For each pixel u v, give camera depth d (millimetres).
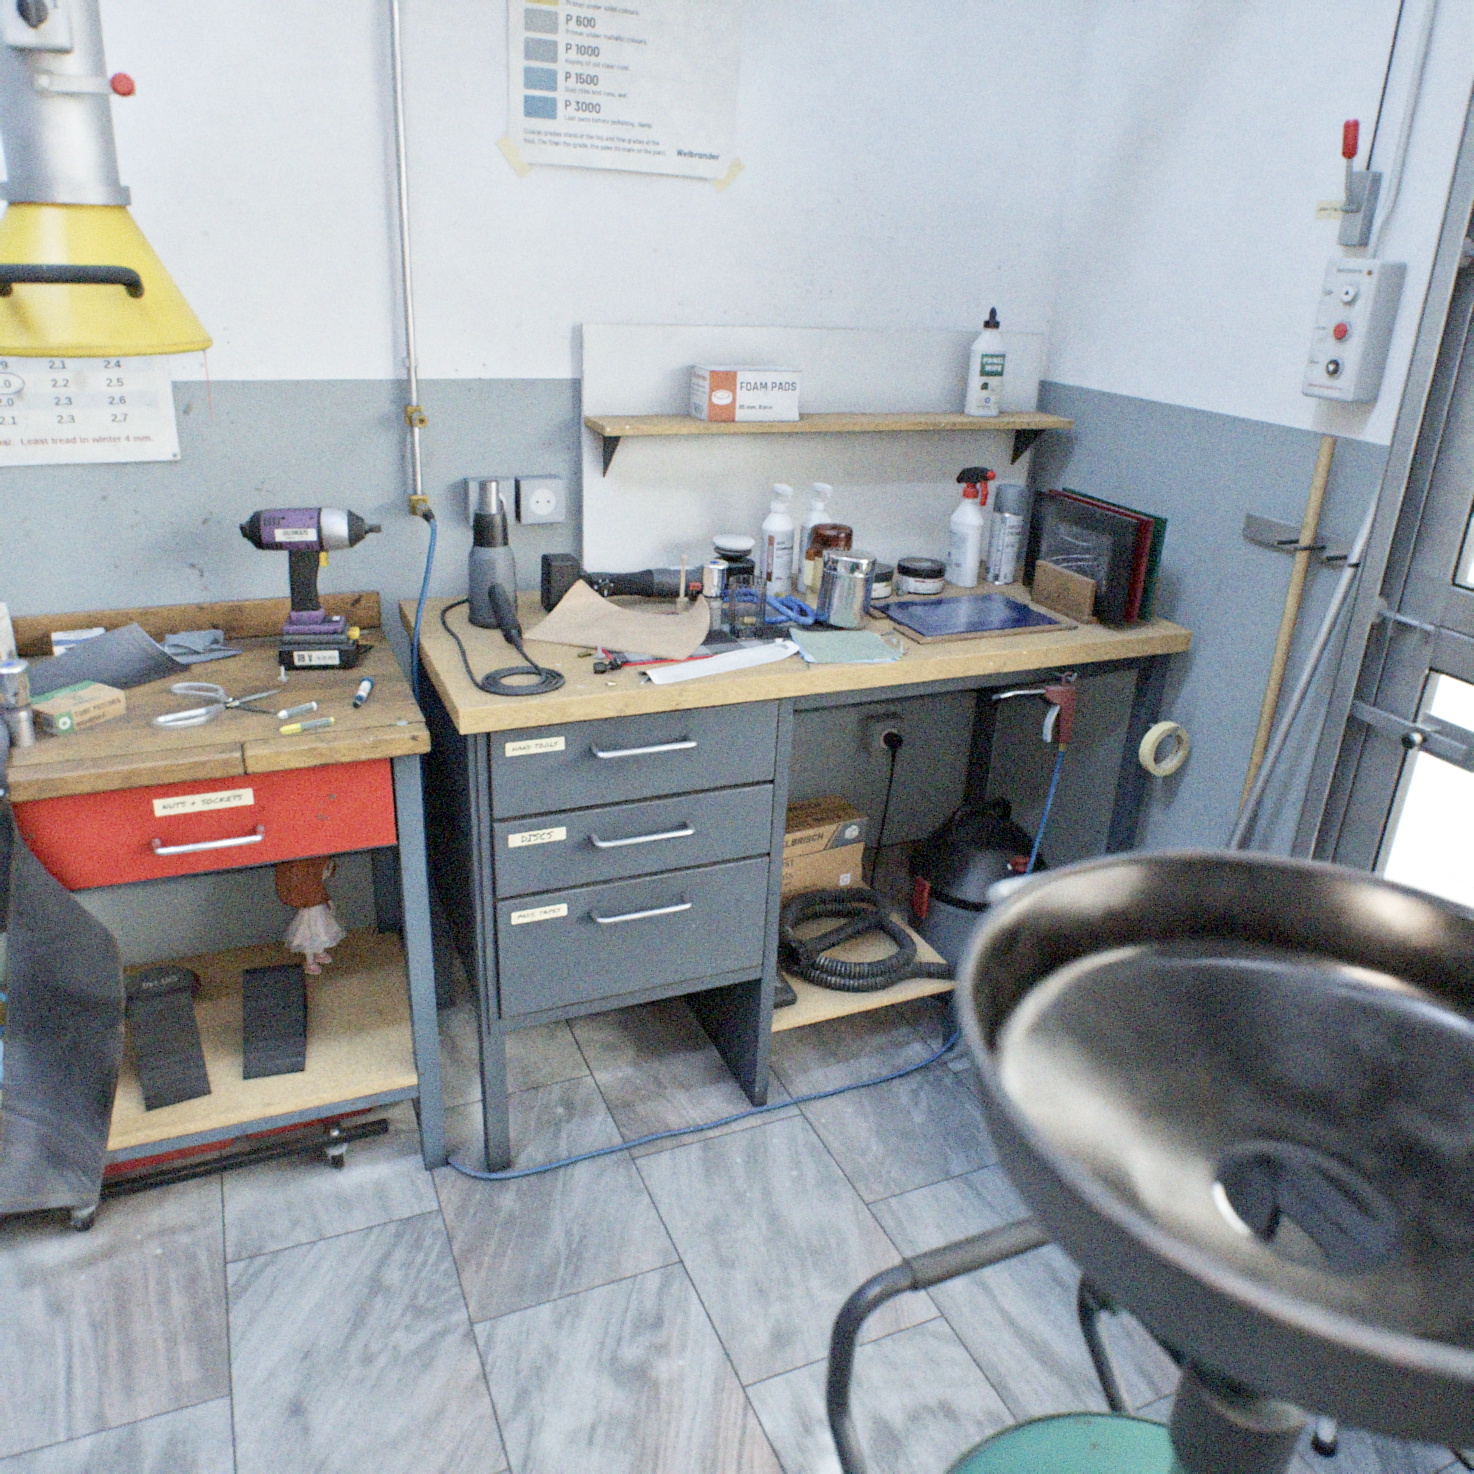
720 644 1997
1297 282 1945
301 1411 1606
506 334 2090
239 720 1732
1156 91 2177
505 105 1952
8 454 1840
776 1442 1600
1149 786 2419
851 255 2297
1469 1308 563
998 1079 556
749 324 2265
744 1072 2263
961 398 2481
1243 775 2182
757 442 2330
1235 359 2086
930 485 2528
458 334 2057
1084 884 760
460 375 2084
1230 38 2006
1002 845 2485
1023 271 2463
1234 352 2086
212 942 2283
